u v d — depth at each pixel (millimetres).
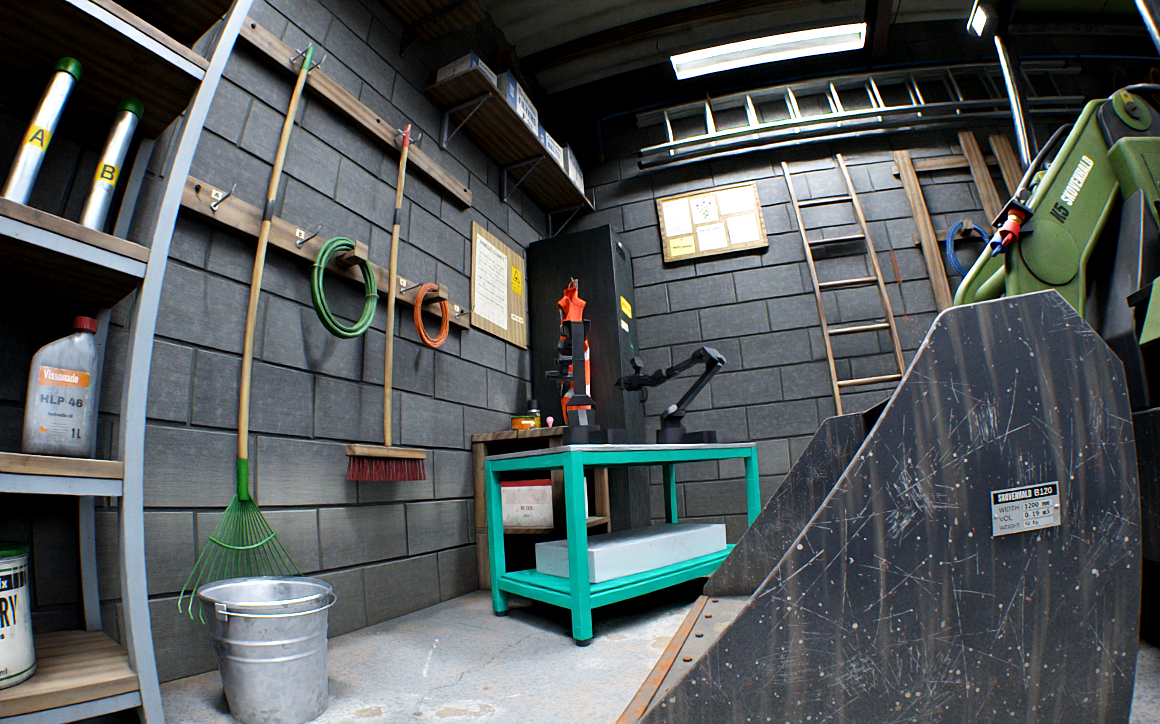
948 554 368
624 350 2659
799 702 396
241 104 1127
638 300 3029
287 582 962
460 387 2122
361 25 1605
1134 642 267
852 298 2541
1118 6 895
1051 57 2049
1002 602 338
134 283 697
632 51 3117
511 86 2228
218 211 1047
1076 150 649
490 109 2179
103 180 602
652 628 1379
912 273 2417
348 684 952
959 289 1006
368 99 1661
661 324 2953
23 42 464
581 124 3394
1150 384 519
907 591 377
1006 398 364
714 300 2850
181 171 690
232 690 699
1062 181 662
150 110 763
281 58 1209
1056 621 310
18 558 430
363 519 1500
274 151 1256
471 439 2142
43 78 561
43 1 415
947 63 2402
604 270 2679
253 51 1131
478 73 1925
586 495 2347
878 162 2555
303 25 1323
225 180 1100
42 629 572
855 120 2631
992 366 373
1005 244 671
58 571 633
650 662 1101
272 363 1249
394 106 1819
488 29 2679
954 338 392
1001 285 830
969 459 373
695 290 2901
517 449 2529
